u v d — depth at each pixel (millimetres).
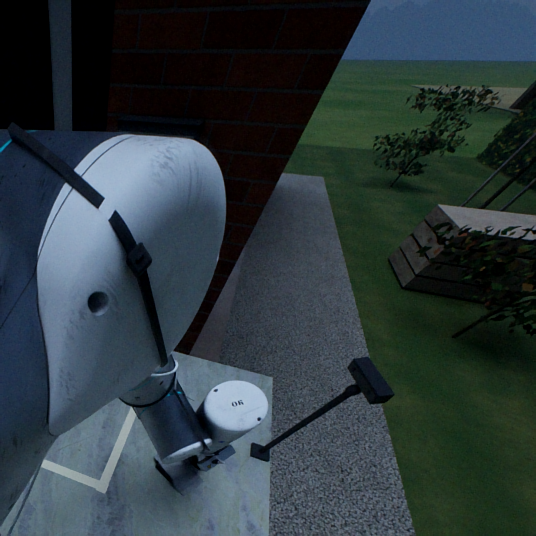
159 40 743
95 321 86
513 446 1751
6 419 112
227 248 1058
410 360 2241
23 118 1089
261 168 852
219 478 763
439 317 2609
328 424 1840
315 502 1520
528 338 2420
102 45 858
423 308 2701
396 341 2389
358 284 2979
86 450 816
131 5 718
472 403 1966
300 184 5236
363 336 2417
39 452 140
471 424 1854
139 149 69
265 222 4048
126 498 728
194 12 687
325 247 3529
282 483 1586
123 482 755
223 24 684
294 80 704
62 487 746
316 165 6170
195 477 762
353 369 529
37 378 108
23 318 97
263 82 726
